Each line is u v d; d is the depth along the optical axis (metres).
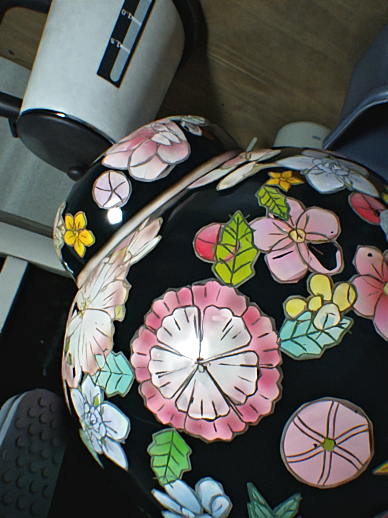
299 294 0.069
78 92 0.327
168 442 0.073
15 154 0.571
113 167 0.098
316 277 0.070
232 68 0.487
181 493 0.077
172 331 0.072
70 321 0.099
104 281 0.089
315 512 0.071
